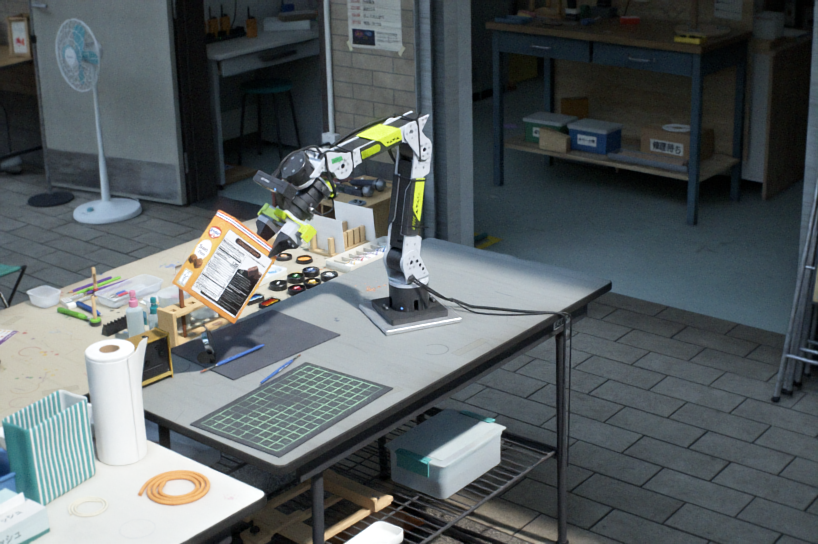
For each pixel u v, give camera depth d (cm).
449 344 288.4
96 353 241.4
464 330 295.7
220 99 724.2
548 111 685.7
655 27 610.5
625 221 602.9
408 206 292.4
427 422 327.6
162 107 629.0
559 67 677.8
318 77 711.2
